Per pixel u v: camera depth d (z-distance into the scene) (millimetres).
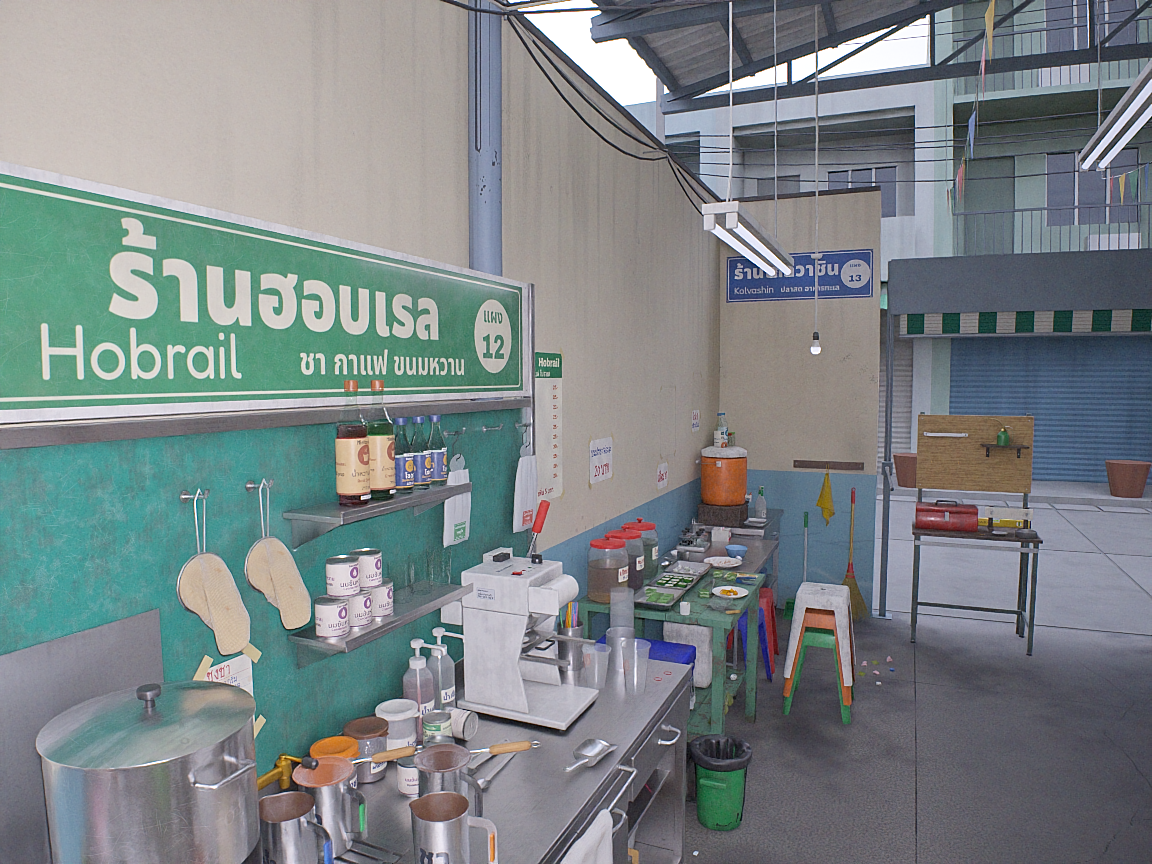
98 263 1231
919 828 2944
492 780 1799
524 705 2102
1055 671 4513
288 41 1789
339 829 1482
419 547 2122
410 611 1808
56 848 1008
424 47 2298
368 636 1665
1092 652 4808
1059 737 3662
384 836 1565
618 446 3948
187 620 1423
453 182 2473
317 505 1737
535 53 2978
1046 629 5289
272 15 1738
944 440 5317
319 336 1724
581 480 3512
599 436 3703
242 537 1545
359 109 2037
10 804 1112
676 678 2425
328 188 1939
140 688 1112
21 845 1125
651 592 3496
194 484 1435
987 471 5212
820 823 3004
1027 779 3279
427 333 2114
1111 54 4779
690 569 3919
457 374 2261
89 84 1341
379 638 1965
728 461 5150
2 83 1200
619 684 2380
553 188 3162
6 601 1115
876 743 3675
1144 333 4809
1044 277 5016
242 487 1543
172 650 1393
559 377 3261
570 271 3341
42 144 1269
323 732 1775
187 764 1020
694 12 4455
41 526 1165
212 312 1450
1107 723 3788
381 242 2145
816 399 5714
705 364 5581
